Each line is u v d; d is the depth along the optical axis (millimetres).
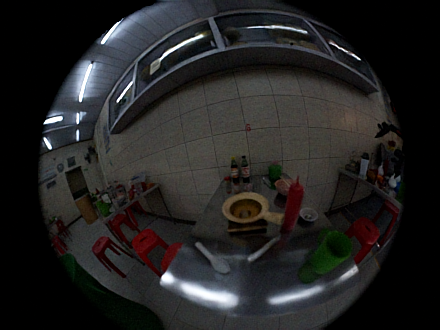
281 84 529
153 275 532
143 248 498
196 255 251
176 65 436
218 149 875
